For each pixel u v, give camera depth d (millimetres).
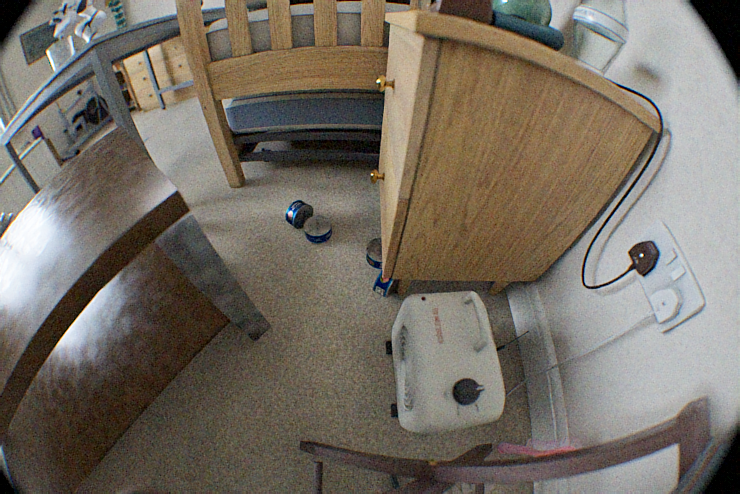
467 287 673
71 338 348
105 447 231
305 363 544
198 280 325
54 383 264
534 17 245
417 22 151
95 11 439
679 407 107
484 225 378
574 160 253
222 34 477
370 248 699
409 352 399
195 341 400
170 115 1587
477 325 365
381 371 538
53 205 238
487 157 275
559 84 178
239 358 539
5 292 122
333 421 468
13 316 109
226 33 477
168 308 435
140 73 1440
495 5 273
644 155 209
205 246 309
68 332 354
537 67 171
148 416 412
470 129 247
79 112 1402
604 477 183
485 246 422
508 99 209
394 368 515
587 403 302
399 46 304
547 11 227
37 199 264
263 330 560
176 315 428
